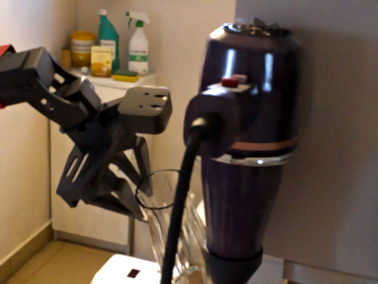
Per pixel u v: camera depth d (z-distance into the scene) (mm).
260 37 472
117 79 2442
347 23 537
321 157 583
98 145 644
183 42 2570
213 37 490
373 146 565
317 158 584
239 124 355
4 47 633
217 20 2497
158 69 2643
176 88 2646
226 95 340
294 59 479
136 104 598
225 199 518
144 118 586
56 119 613
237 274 549
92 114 624
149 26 2593
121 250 2712
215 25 2506
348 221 595
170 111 614
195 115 335
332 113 566
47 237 2727
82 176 620
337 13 537
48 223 2722
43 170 2608
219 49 478
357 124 562
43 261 2595
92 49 2434
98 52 2438
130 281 959
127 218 2600
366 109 556
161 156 2774
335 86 557
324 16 541
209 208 537
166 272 290
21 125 2375
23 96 597
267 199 523
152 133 598
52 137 2583
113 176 651
